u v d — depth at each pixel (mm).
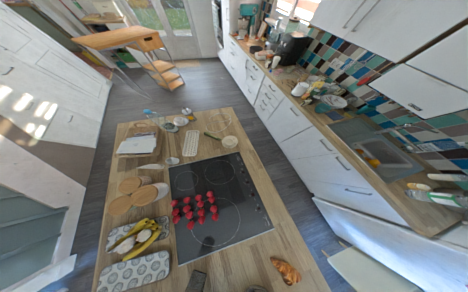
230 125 809
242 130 791
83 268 961
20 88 1082
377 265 851
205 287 408
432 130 621
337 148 789
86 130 1498
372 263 871
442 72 453
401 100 572
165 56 2783
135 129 685
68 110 1389
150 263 428
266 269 441
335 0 680
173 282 410
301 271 444
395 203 598
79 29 1995
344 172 822
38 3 1548
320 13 771
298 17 1178
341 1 658
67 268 930
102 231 472
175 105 2041
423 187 598
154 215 510
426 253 555
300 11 1142
